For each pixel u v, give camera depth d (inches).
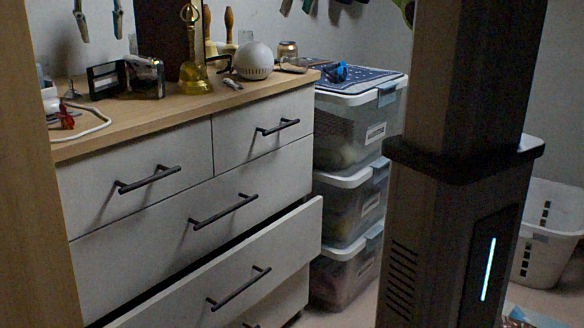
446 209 20.23
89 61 50.94
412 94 20.66
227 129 44.14
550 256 68.23
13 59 22.70
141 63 41.31
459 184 19.25
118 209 36.74
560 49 75.76
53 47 47.64
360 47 94.27
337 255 61.31
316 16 80.57
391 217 22.47
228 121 43.99
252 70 47.36
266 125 48.48
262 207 51.24
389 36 91.70
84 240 35.04
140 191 37.99
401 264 22.59
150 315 39.80
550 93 78.41
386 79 60.29
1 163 23.38
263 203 51.21
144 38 47.08
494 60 18.91
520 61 19.97
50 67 47.87
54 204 26.05
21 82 23.23
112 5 51.48
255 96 45.50
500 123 20.58
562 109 78.07
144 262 40.06
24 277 25.69
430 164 19.86
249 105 45.74
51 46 47.46
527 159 21.52
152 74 41.69
